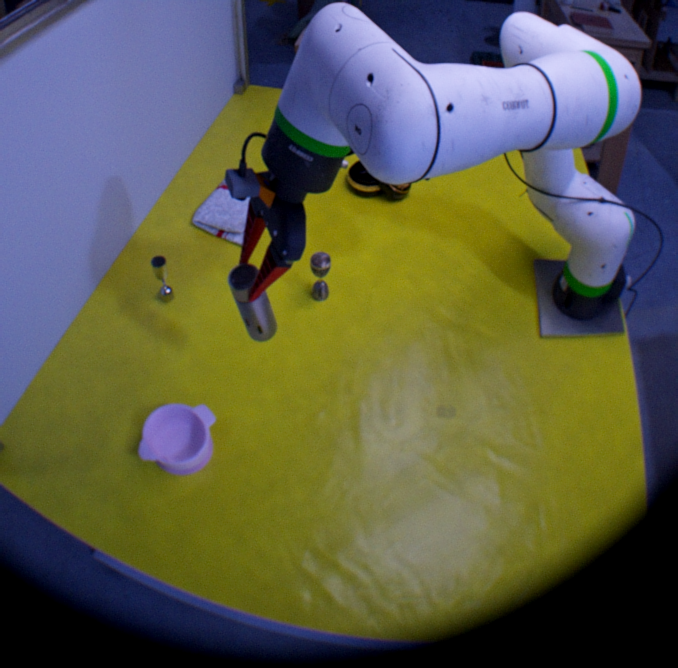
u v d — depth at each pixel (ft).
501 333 3.056
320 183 1.957
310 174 1.924
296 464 2.352
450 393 2.698
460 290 3.477
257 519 2.018
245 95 6.266
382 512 2.018
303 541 1.887
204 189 4.706
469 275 3.598
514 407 2.498
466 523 1.854
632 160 8.765
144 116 4.272
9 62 2.654
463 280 3.561
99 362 2.944
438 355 2.985
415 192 4.553
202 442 2.446
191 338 3.209
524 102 1.694
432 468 2.234
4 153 2.627
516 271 3.554
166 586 2.627
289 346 3.159
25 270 2.771
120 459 2.295
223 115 5.871
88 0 3.394
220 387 2.854
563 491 1.848
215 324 3.330
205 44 5.406
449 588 1.495
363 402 2.725
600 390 2.406
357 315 3.374
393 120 1.443
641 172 8.376
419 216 4.263
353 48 1.700
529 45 2.534
